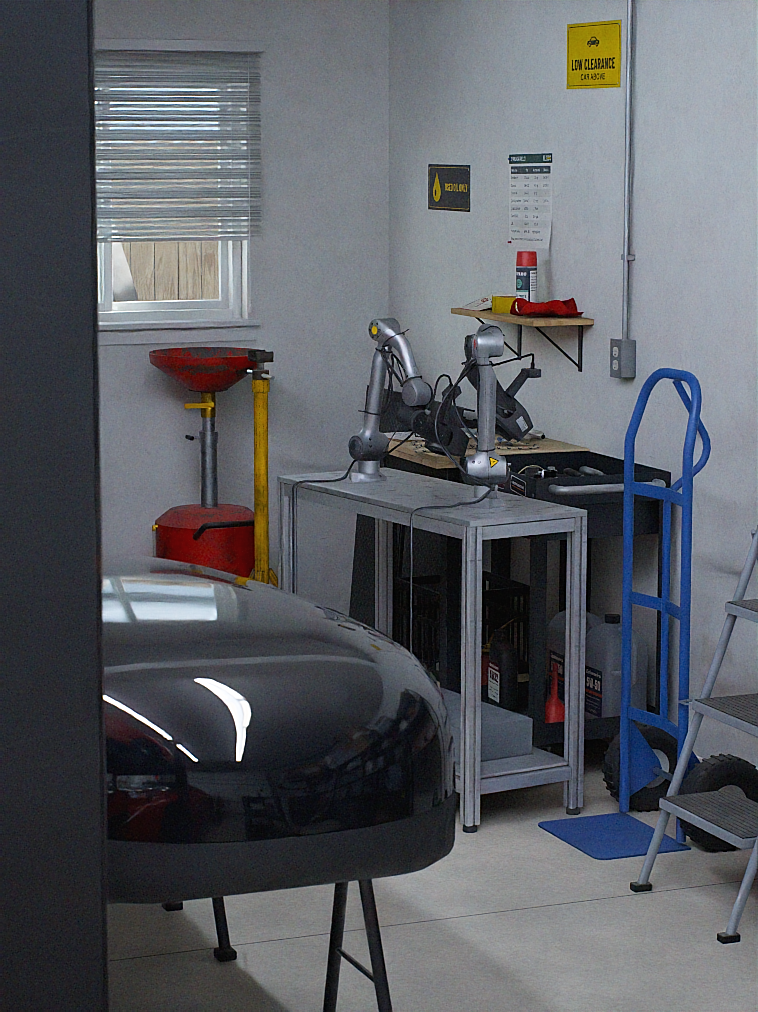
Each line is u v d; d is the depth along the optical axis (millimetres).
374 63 9031
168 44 8671
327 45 8954
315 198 9017
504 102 8167
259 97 8884
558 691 7560
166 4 8708
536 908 6049
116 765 3943
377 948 4753
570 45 7698
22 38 2397
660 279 7255
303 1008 5350
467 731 6658
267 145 8920
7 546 2462
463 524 6597
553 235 7887
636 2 7296
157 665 4087
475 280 8456
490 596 7859
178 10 8727
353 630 4356
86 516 2488
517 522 6651
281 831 3966
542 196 7936
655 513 7220
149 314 8904
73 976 2551
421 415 7174
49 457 2465
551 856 6487
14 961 2525
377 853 4052
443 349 8739
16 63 2399
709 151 6952
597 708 7326
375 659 4203
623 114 7409
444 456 7527
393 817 4065
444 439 7290
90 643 2508
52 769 2512
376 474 7332
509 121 8139
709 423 7037
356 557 9196
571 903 6088
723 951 5729
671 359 7221
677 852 6524
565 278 7825
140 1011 5329
